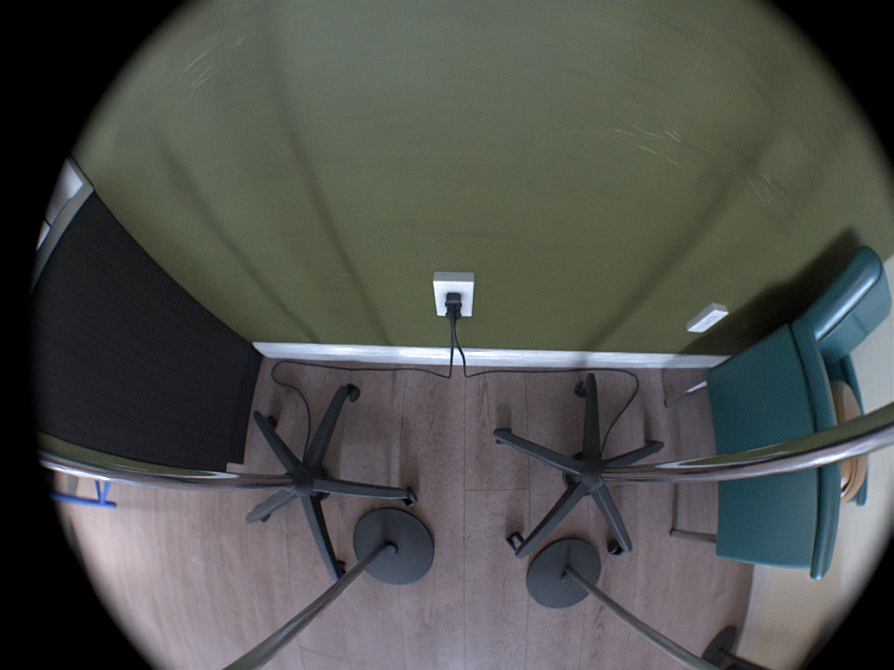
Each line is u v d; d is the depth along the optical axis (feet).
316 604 0.729
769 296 1.446
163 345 1.154
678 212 0.991
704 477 0.864
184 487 0.641
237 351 2.178
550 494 2.338
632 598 1.800
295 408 2.480
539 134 0.769
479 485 2.347
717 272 1.334
